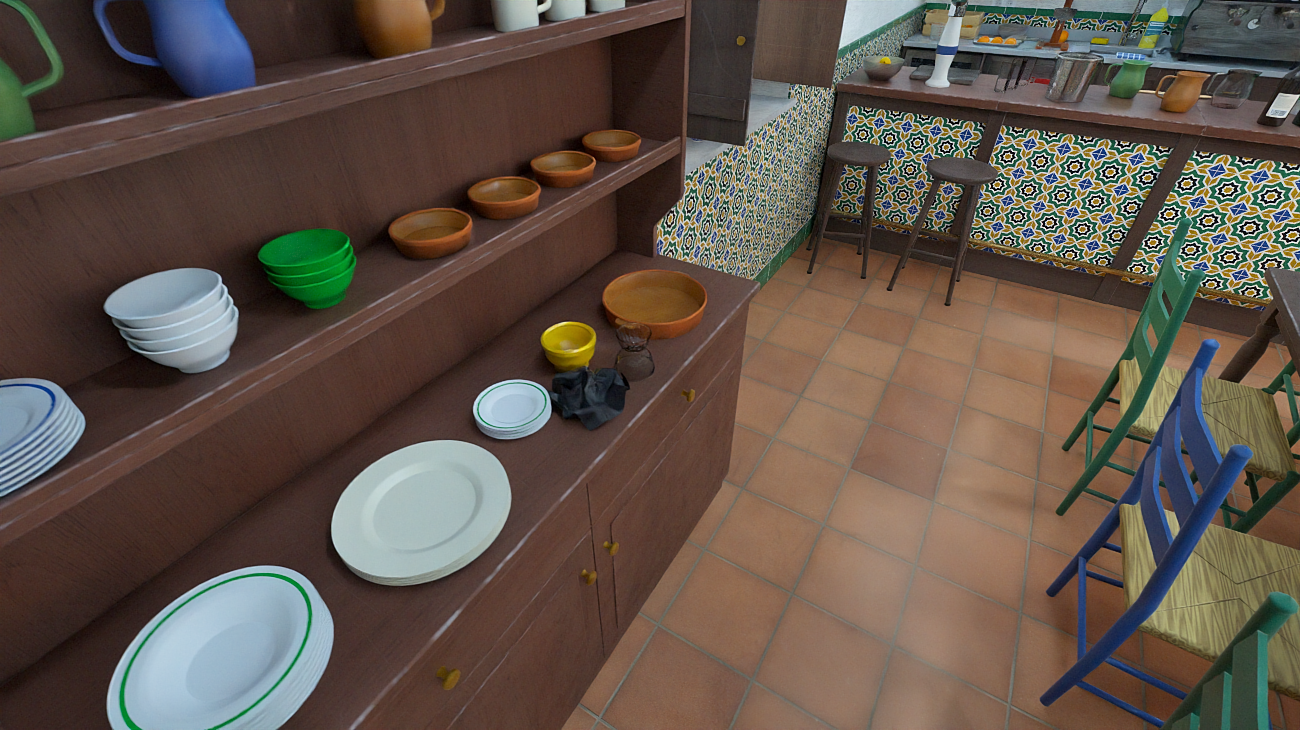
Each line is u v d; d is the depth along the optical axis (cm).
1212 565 135.5
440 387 125.5
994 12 433.8
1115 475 215.4
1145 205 277.4
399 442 112.5
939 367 267.0
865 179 341.2
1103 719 151.0
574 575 120.0
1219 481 102.7
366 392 113.7
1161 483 177.2
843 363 270.0
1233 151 252.1
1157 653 164.1
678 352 134.5
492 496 97.3
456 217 106.8
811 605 176.4
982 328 291.3
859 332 289.6
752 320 299.0
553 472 106.1
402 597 87.0
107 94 68.2
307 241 88.6
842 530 197.6
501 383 120.5
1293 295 172.1
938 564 187.0
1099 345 279.1
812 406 246.9
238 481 97.2
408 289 89.0
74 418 64.2
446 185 114.1
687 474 164.1
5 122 52.2
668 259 170.4
